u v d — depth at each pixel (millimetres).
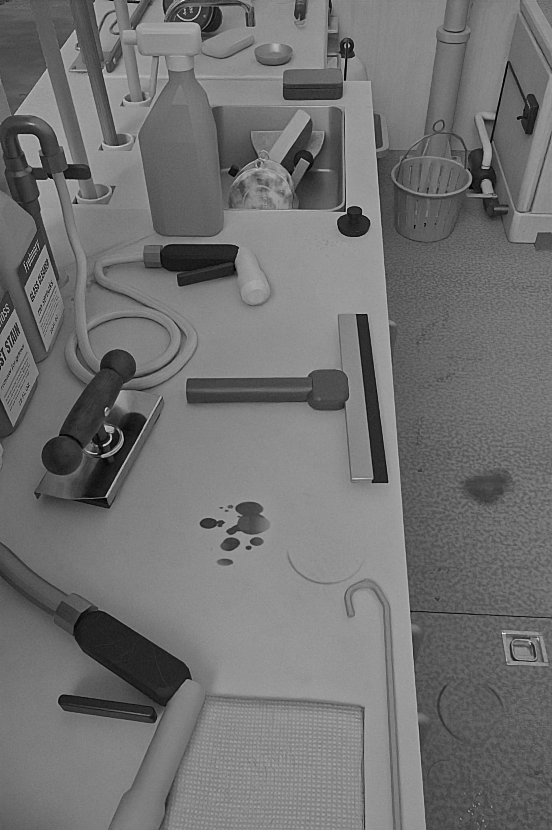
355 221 976
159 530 655
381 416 747
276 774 506
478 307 2222
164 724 507
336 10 2570
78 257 855
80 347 813
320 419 746
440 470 1781
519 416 1901
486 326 2158
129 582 619
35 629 590
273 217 1018
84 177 839
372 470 676
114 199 1063
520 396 1952
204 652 573
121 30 1219
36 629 590
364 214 1018
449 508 1702
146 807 468
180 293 901
